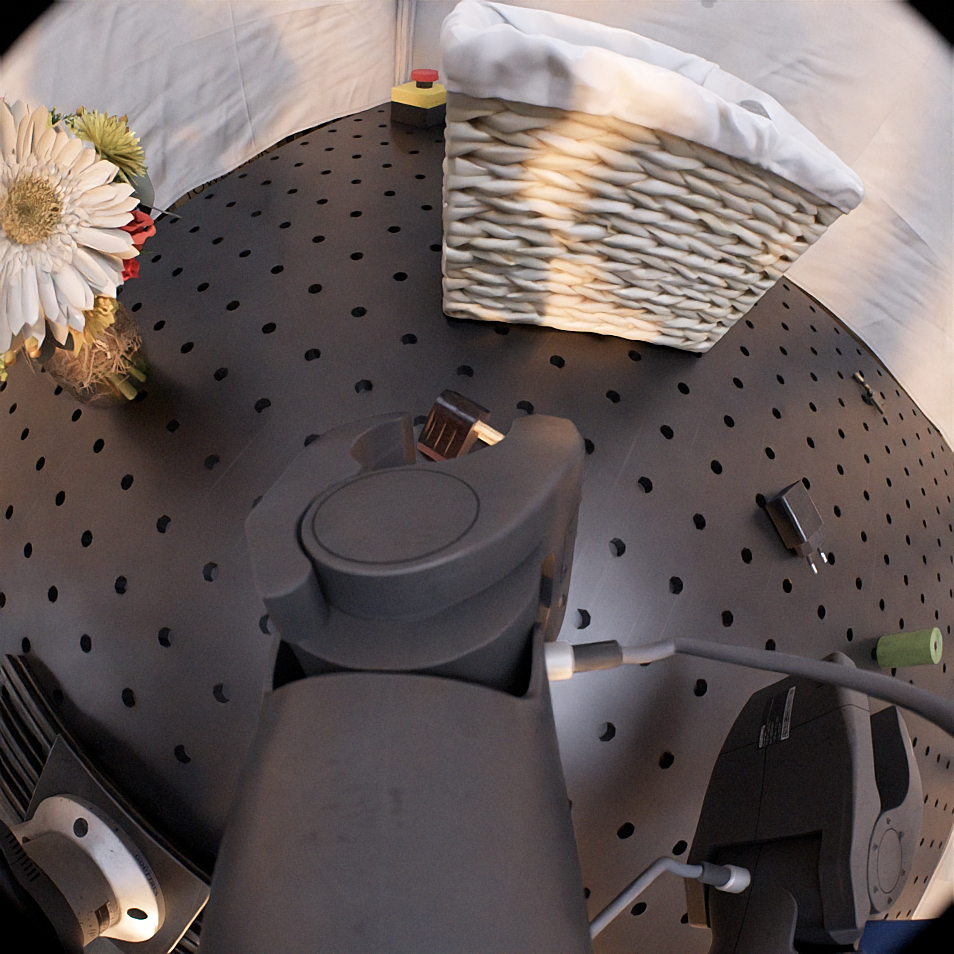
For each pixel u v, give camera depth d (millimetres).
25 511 189
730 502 275
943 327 305
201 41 198
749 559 263
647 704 213
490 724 56
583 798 187
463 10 138
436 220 350
